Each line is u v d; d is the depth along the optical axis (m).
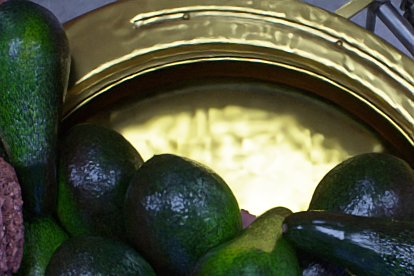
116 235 0.390
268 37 0.423
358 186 0.383
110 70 0.424
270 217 0.374
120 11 0.426
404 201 0.386
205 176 0.367
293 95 0.445
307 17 0.426
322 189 0.394
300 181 0.444
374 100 0.427
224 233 0.366
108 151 0.388
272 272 0.312
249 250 0.319
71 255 0.337
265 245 0.330
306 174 0.444
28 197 0.370
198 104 0.448
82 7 0.599
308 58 0.421
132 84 0.432
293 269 0.325
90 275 0.333
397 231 0.352
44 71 0.370
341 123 0.443
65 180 0.383
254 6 0.427
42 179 0.370
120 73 0.431
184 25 0.424
